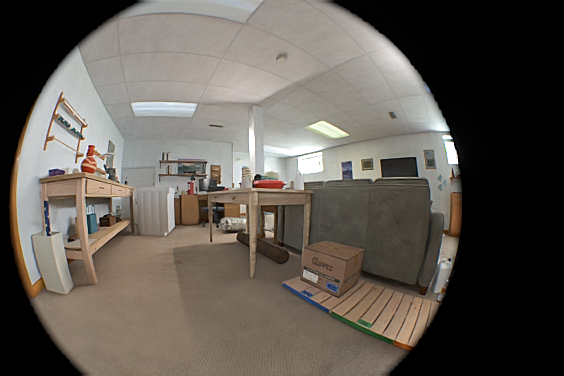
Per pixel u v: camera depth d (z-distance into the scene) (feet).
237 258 6.117
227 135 14.037
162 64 4.417
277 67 5.029
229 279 4.428
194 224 13.342
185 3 1.550
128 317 2.269
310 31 2.580
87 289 2.672
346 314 2.225
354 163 12.998
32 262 1.459
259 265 5.403
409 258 2.176
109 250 5.872
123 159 12.337
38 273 1.615
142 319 2.336
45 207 1.914
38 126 1.437
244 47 3.951
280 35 3.124
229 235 9.923
